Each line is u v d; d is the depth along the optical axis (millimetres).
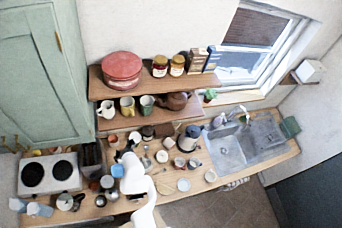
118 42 753
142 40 785
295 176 1802
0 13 249
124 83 711
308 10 859
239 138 1774
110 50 774
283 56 1366
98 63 811
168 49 876
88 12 591
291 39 1215
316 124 1519
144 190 724
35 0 288
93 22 633
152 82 811
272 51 1367
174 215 1916
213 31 854
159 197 1192
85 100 669
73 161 1122
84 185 1117
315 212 1527
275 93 1673
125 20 674
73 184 1038
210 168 1397
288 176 1897
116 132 1394
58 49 372
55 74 427
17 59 352
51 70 412
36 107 507
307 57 1298
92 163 1049
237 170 1427
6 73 367
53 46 361
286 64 1364
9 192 845
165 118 1051
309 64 1234
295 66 1365
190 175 1332
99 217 1038
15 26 284
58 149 1145
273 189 2143
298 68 1341
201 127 1353
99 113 975
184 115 1092
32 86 436
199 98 1459
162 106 1041
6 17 261
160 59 767
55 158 1098
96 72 777
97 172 1053
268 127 1649
